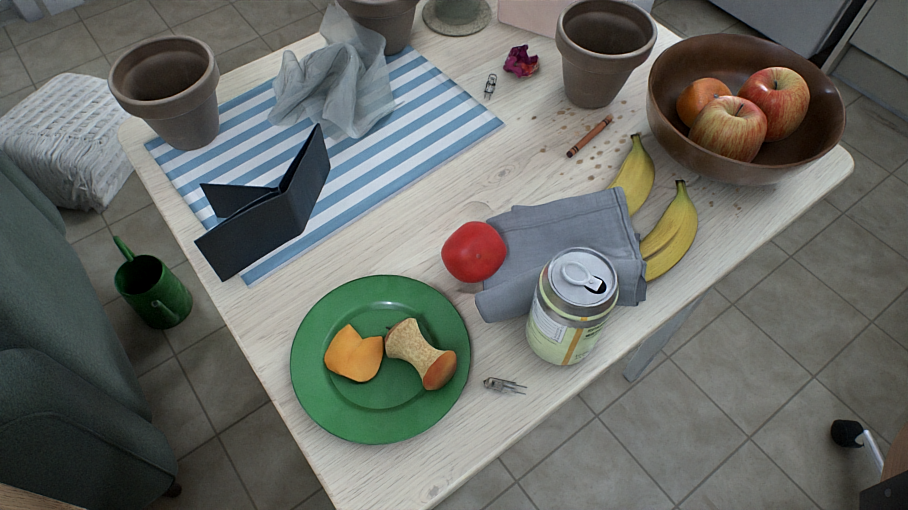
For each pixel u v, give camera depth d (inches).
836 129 24.47
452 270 22.64
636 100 29.25
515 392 21.32
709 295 56.16
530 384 21.47
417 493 19.50
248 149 27.62
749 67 28.06
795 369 52.12
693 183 26.40
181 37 26.06
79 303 41.81
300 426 20.73
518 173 26.80
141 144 27.96
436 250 24.61
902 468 29.37
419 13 33.09
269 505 46.49
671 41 31.62
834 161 27.03
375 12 27.64
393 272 24.06
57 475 30.94
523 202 25.92
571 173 26.77
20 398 27.41
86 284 46.85
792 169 23.38
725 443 48.74
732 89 28.50
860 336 53.75
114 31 78.10
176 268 58.29
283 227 23.98
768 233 24.93
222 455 48.58
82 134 59.81
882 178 63.61
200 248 21.81
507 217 24.58
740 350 53.13
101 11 80.44
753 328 54.28
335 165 27.05
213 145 27.78
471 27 32.09
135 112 24.28
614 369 52.28
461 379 21.03
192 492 47.05
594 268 18.65
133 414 38.14
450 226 25.26
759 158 26.62
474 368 21.82
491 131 28.10
